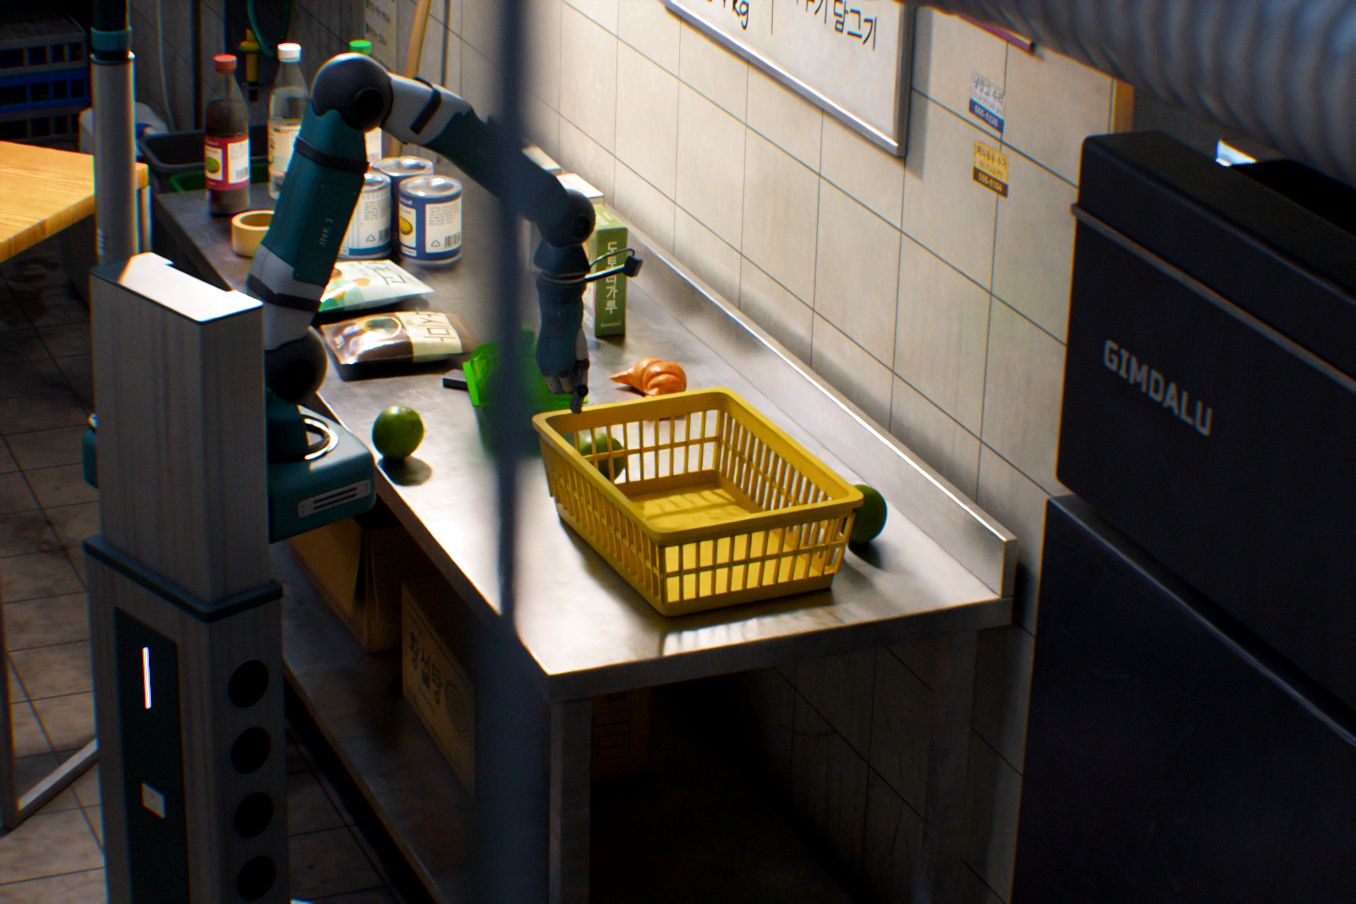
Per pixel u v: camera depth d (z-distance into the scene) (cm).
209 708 368.5
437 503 409.8
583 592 386.2
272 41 682.8
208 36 738.4
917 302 407.5
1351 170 154.9
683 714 489.2
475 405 10.9
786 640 376.9
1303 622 173.4
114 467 373.4
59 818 497.2
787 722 465.8
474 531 11.1
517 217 10.5
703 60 462.6
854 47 412.5
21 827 494.0
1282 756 176.0
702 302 464.9
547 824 455.9
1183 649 185.1
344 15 631.1
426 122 371.2
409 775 468.3
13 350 687.9
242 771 374.9
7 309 711.8
